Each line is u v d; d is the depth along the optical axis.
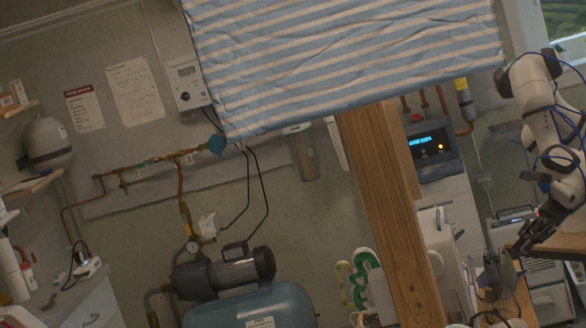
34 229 4.466
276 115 1.666
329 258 4.745
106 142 4.713
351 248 4.721
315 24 1.612
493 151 4.534
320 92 1.634
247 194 4.714
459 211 4.075
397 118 2.176
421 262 2.147
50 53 4.656
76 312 3.635
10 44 4.667
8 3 4.621
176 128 4.658
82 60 4.630
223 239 4.782
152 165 4.715
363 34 1.610
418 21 1.593
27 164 4.477
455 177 4.043
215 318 4.487
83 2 4.581
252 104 1.653
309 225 4.717
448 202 4.071
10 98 4.161
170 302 4.797
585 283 4.055
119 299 4.917
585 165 2.779
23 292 3.799
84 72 4.643
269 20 1.621
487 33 1.572
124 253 4.855
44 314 3.529
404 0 1.586
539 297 4.262
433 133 4.227
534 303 4.246
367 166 2.109
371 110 2.080
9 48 4.673
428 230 2.571
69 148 4.532
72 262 4.768
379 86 1.628
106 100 4.664
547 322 4.289
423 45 1.602
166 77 4.592
